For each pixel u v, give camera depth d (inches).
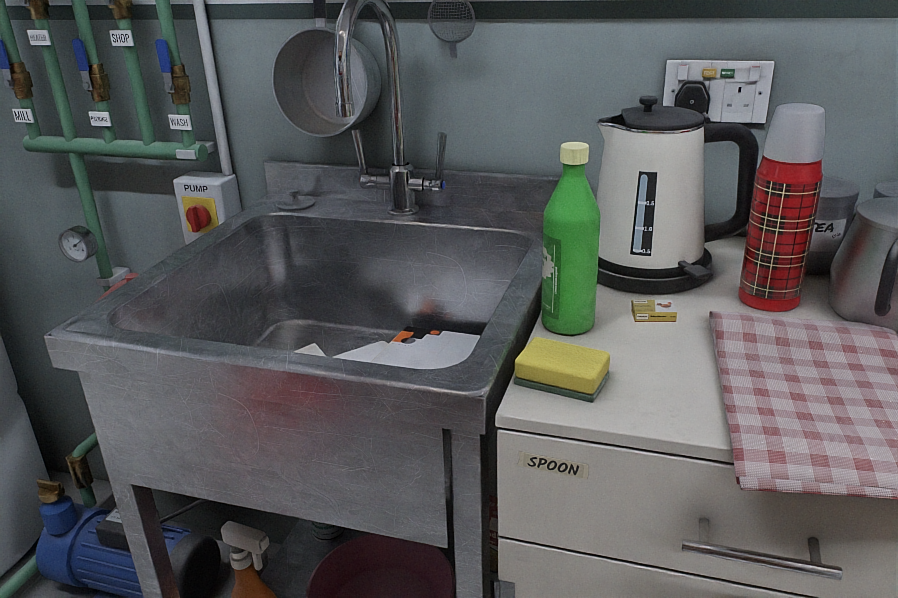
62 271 65.87
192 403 36.17
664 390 32.03
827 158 43.77
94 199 61.32
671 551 31.20
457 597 37.45
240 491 37.87
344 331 52.94
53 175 61.50
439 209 51.03
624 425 29.93
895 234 34.09
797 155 34.59
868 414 29.61
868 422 29.12
